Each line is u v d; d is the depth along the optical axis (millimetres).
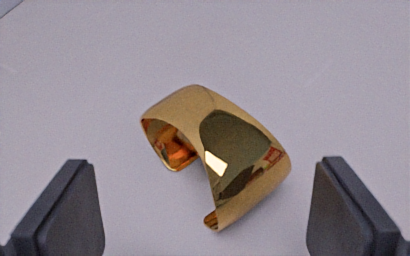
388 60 197
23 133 205
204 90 141
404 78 185
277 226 140
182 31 251
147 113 143
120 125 195
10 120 216
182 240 143
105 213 157
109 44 256
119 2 305
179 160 168
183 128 129
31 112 217
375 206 73
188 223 148
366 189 80
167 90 208
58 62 253
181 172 166
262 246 135
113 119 199
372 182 145
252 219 144
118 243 146
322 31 225
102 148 185
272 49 219
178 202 155
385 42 209
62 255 74
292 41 222
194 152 170
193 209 152
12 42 295
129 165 174
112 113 202
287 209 144
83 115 206
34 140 199
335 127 169
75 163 95
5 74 258
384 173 147
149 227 149
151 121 161
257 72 206
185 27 254
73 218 83
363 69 194
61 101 219
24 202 168
